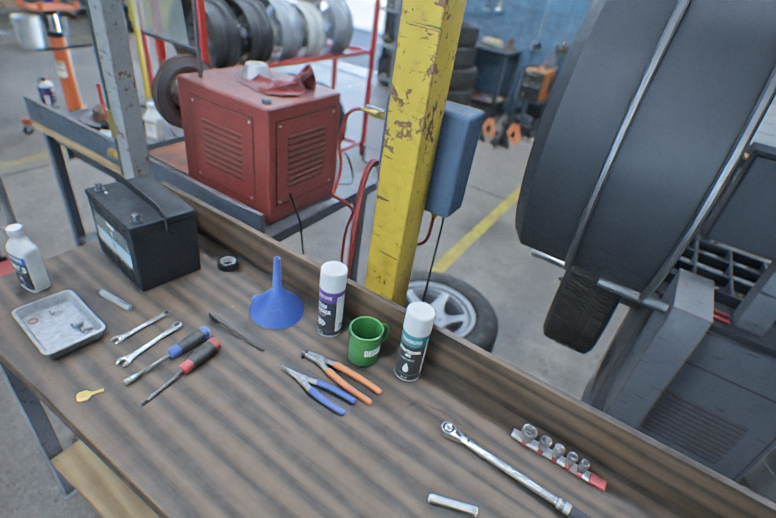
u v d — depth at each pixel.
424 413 1.025
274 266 1.142
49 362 1.002
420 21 0.934
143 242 1.155
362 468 0.898
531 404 1.017
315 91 1.608
